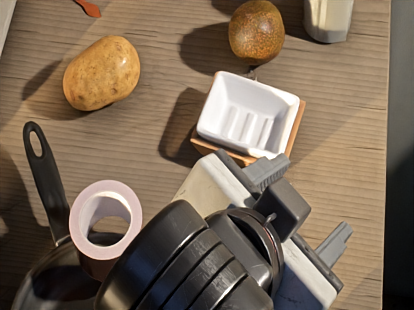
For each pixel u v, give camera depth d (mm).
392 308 2062
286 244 693
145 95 1273
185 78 1286
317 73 1288
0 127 1249
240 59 1257
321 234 1164
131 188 1200
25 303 1092
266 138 1203
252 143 1203
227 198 692
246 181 726
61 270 1124
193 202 702
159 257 560
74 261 1128
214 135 1177
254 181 767
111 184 1096
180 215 578
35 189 1201
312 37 1311
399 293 2066
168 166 1216
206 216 700
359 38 1318
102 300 569
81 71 1213
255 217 673
